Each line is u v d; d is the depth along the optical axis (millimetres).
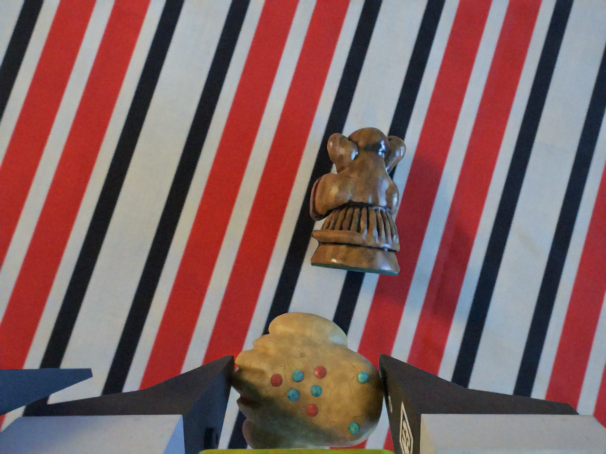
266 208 236
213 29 241
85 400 111
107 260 231
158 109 237
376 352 234
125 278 230
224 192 236
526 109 246
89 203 232
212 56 240
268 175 237
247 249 234
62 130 234
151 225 233
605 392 239
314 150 239
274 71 241
